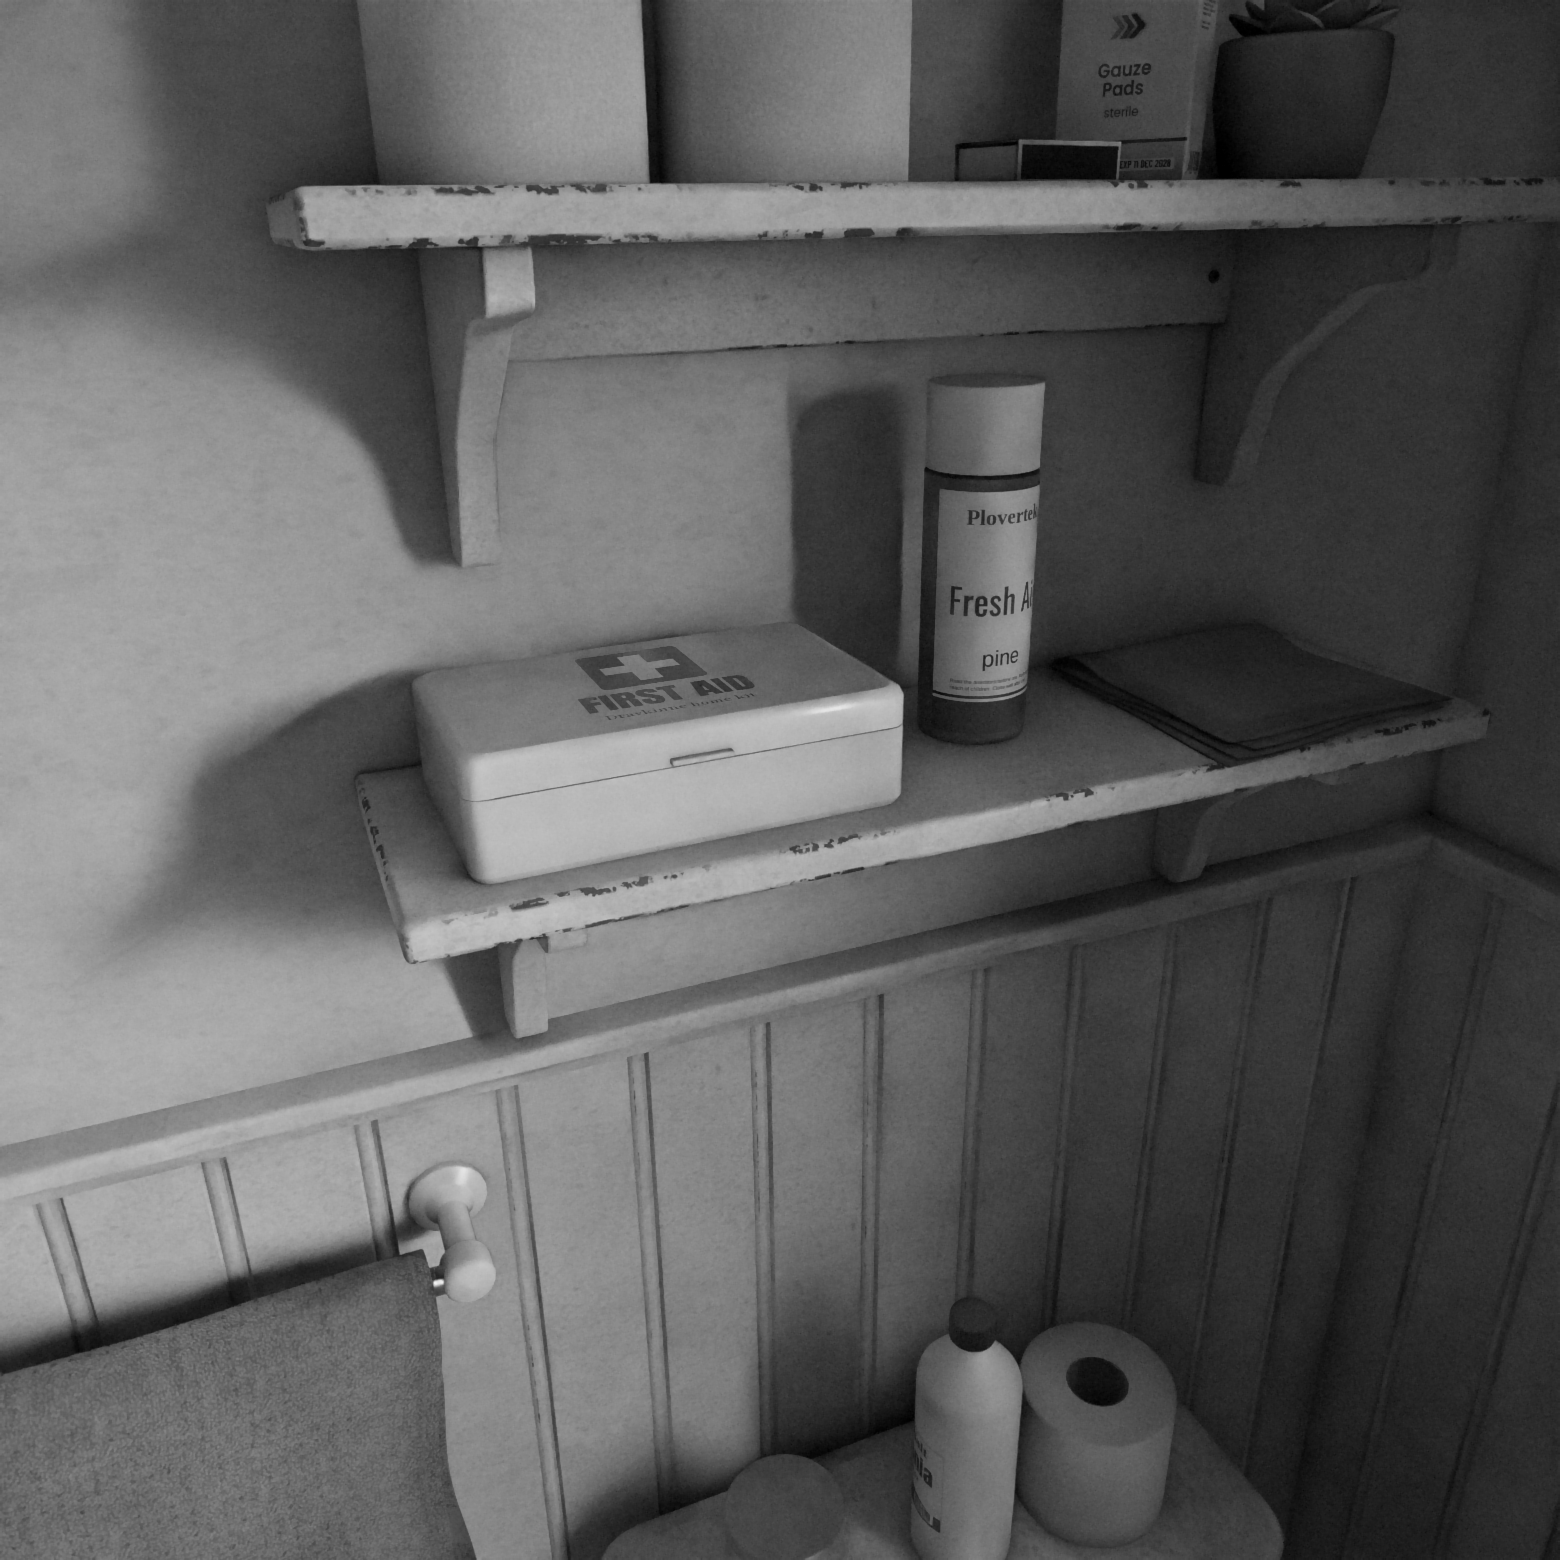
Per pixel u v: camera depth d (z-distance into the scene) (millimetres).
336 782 691
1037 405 651
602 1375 902
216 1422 687
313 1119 724
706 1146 864
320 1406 712
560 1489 930
